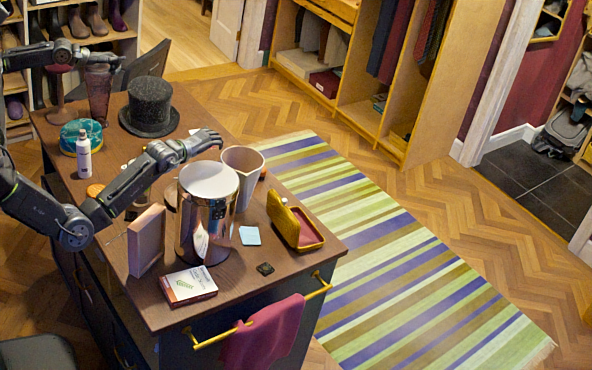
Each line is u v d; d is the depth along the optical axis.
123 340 1.752
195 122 2.198
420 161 3.905
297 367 2.154
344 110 4.171
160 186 1.845
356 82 4.166
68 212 1.223
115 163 1.901
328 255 1.720
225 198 1.448
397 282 2.940
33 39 3.070
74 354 1.968
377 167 3.810
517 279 3.117
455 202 3.640
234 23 4.555
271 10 4.467
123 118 2.121
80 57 1.596
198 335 1.552
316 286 1.817
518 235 3.467
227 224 1.528
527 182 4.025
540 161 4.335
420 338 2.647
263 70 4.711
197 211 1.459
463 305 2.874
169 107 2.100
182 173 1.492
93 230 1.252
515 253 3.311
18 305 2.368
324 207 3.351
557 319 2.891
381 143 3.902
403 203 3.529
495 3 3.316
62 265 2.405
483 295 2.959
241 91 4.343
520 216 3.645
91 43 3.261
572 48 4.045
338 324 2.643
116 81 3.212
